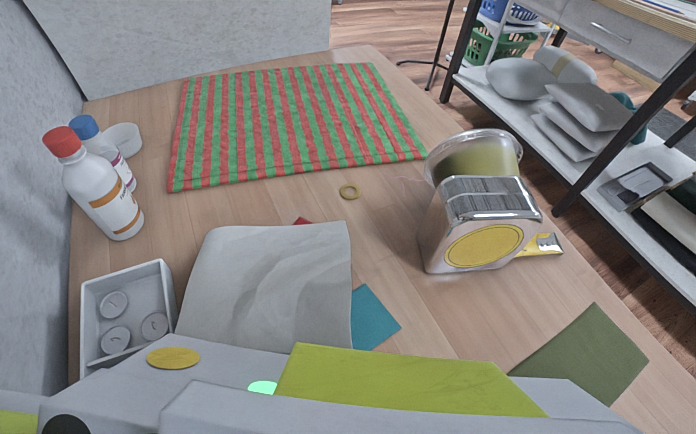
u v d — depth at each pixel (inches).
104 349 8.86
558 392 2.24
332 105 16.98
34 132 11.49
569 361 9.91
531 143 61.00
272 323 6.04
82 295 9.11
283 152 14.50
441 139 16.26
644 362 9.99
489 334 10.41
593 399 2.15
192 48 18.20
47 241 10.34
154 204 12.49
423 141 16.03
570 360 9.93
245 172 13.61
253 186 13.43
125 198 10.48
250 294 7.10
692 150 82.31
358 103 17.28
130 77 17.68
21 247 8.93
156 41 16.89
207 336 6.80
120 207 10.32
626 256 57.08
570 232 59.49
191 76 18.32
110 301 9.78
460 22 120.87
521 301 11.21
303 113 16.35
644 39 38.23
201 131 15.04
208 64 19.47
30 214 9.84
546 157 58.85
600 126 50.14
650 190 55.85
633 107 65.16
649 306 50.78
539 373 9.64
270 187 13.46
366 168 14.54
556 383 2.40
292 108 16.55
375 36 103.72
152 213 12.22
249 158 14.13
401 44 101.53
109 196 9.72
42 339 8.53
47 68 14.08
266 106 16.52
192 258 11.23
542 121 61.32
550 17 48.23
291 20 19.66
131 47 16.47
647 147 65.11
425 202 13.63
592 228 60.64
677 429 8.83
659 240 47.50
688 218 45.82
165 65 18.19
